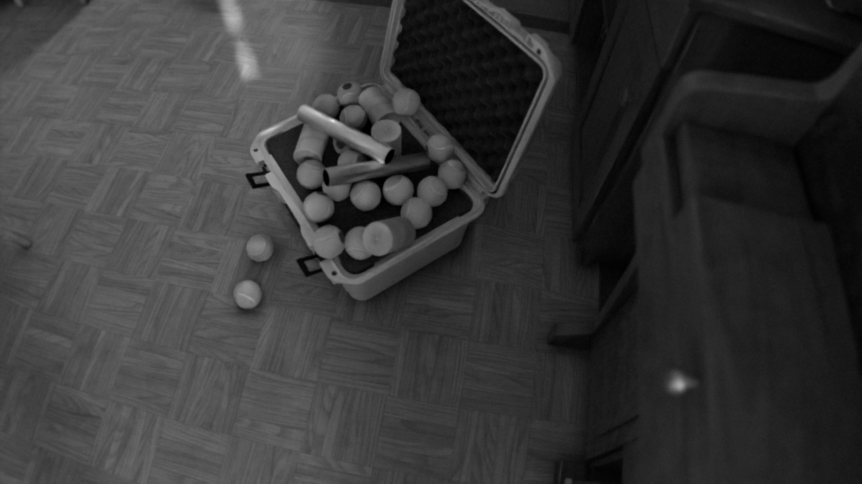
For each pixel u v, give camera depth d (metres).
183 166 1.428
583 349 1.201
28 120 1.514
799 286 0.433
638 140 0.904
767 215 0.473
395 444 1.077
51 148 1.453
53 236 1.293
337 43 1.713
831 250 0.455
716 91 0.516
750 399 0.378
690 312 0.445
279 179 1.182
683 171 0.543
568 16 1.854
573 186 1.319
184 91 1.583
